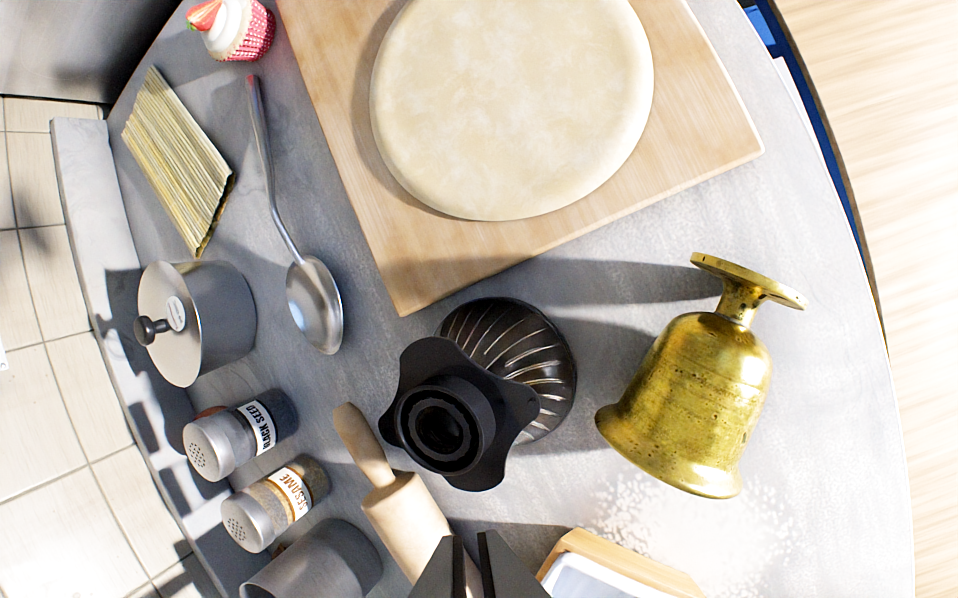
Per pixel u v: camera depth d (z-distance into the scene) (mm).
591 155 247
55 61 356
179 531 421
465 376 238
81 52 374
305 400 401
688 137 229
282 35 338
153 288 351
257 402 379
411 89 280
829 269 226
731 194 242
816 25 318
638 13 223
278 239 376
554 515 326
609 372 290
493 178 272
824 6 309
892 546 228
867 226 339
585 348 293
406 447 240
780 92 218
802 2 317
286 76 343
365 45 291
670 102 229
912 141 304
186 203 412
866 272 363
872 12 290
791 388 247
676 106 228
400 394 256
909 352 339
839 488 241
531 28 244
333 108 310
